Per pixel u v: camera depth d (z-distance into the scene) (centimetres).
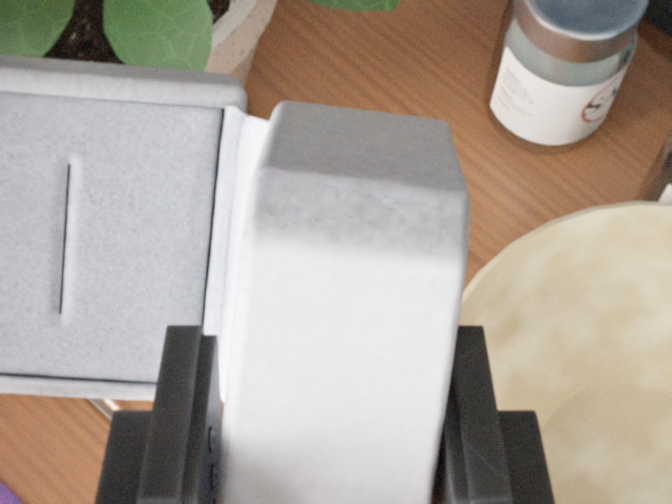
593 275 40.8
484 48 47.5
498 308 39.4
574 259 40.0
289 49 47.3
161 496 16.3
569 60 40.4
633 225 39.4
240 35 36.7
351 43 47.5
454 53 47.4
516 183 45.7
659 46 50.5
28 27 33.4
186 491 16.6
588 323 41.8
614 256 40.3
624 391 42.5
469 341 19.1
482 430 17.4
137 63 32.5
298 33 47.5
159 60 32.7
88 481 41.7
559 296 40.9
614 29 39.3
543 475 17.9
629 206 39.0
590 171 45.9
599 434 41.9
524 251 38.6
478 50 47.5
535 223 45.2
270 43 47.4
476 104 46.7
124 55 32.4
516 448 18.3
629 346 42.2
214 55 36.2
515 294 39.6
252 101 46.5
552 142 44.9
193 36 32.8
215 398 19.2
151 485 16.4
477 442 17.2
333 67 47.1
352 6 32.6
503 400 40.9
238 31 36.4
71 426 42.3
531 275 39.5
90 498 41.5
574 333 41.7
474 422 17.5
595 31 39.3
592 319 41.7
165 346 18.9
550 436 41.9
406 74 47.1
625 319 41.9
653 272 40.9
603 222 39.1
